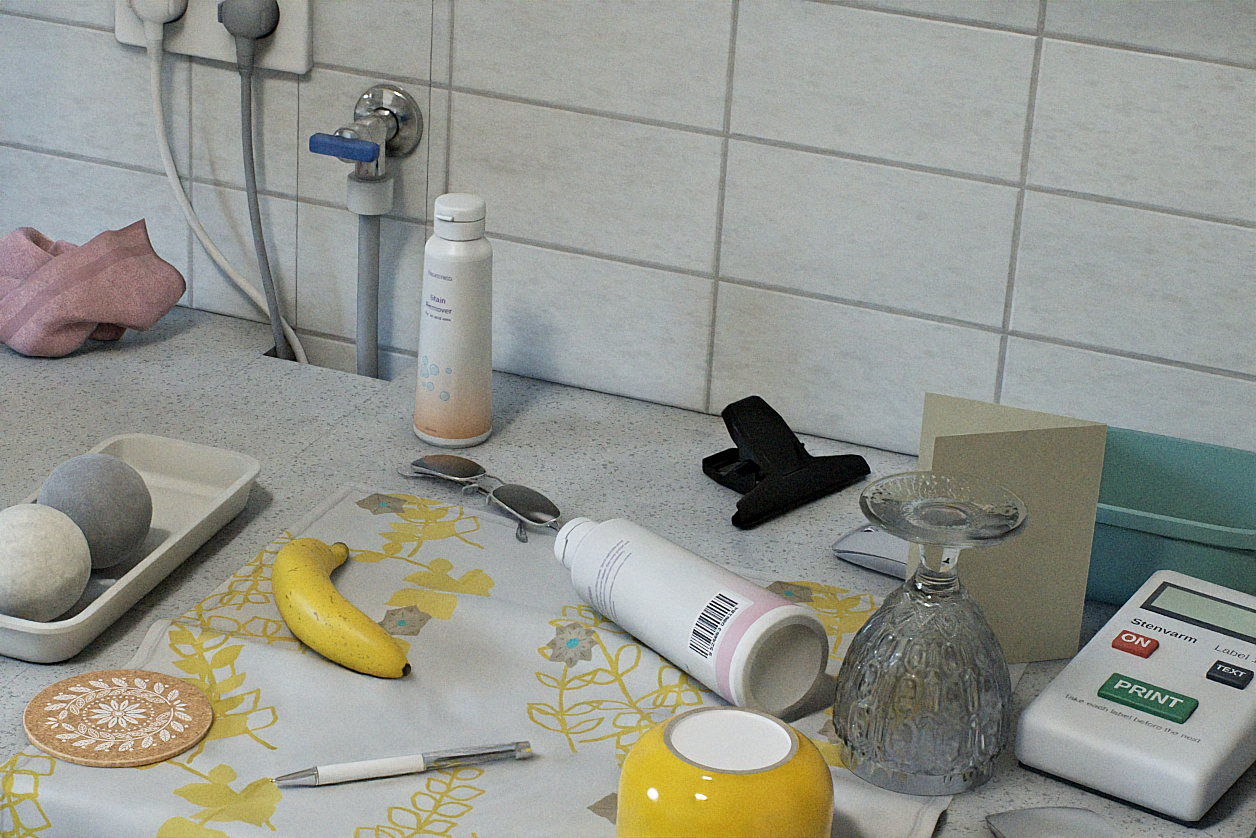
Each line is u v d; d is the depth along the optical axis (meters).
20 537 1.586
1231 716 1.525
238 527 1.759
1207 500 1.792
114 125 2.053
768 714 1.431
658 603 1.595
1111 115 1.781
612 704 1.578
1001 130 1.811
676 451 1.901
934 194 1.843
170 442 1.798
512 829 1.455
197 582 1.689
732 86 1.867
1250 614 1.612
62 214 2.097
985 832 1.480
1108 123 1.784
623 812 1.402
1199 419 1.831
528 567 1.729
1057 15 1.771
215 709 1.551
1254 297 1.789
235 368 1.989
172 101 2.028
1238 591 1.639
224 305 2.074
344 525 1.768
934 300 1.869
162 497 1.786
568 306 1.970
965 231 1.844
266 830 1.435
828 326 1.903
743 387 1.943
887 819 1.476
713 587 1.578
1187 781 1.482
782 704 1.564
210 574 1.699
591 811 1.476
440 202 1.835
